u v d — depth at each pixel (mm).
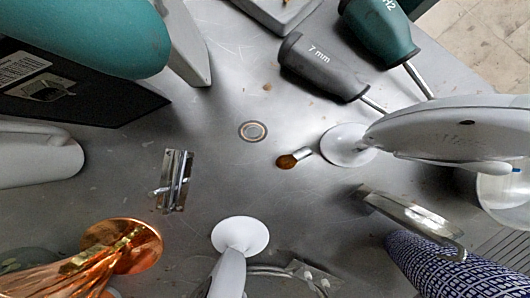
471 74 158
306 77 137
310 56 120
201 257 169
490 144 58
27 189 157
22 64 69
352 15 130
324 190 166
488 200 158
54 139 125
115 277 169
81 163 150
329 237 171
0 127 91
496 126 52
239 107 155
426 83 157
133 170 158
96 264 121
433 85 158
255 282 174
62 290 92
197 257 169
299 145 160
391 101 158
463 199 171
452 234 95
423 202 170
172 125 155
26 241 162
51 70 77
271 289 176
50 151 127
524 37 1013
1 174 105
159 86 150
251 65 151
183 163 156
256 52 150
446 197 170
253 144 159
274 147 160
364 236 172
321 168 163
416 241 144
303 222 169
